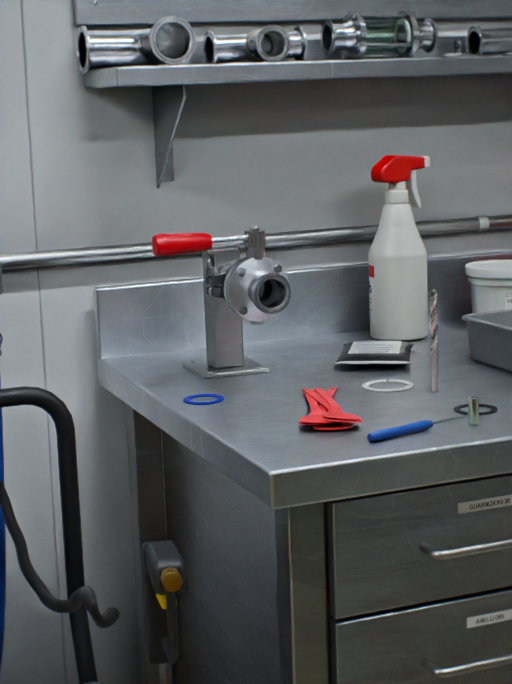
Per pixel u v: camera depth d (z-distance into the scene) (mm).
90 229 1922
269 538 1552
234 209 1995
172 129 1852
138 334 1931
